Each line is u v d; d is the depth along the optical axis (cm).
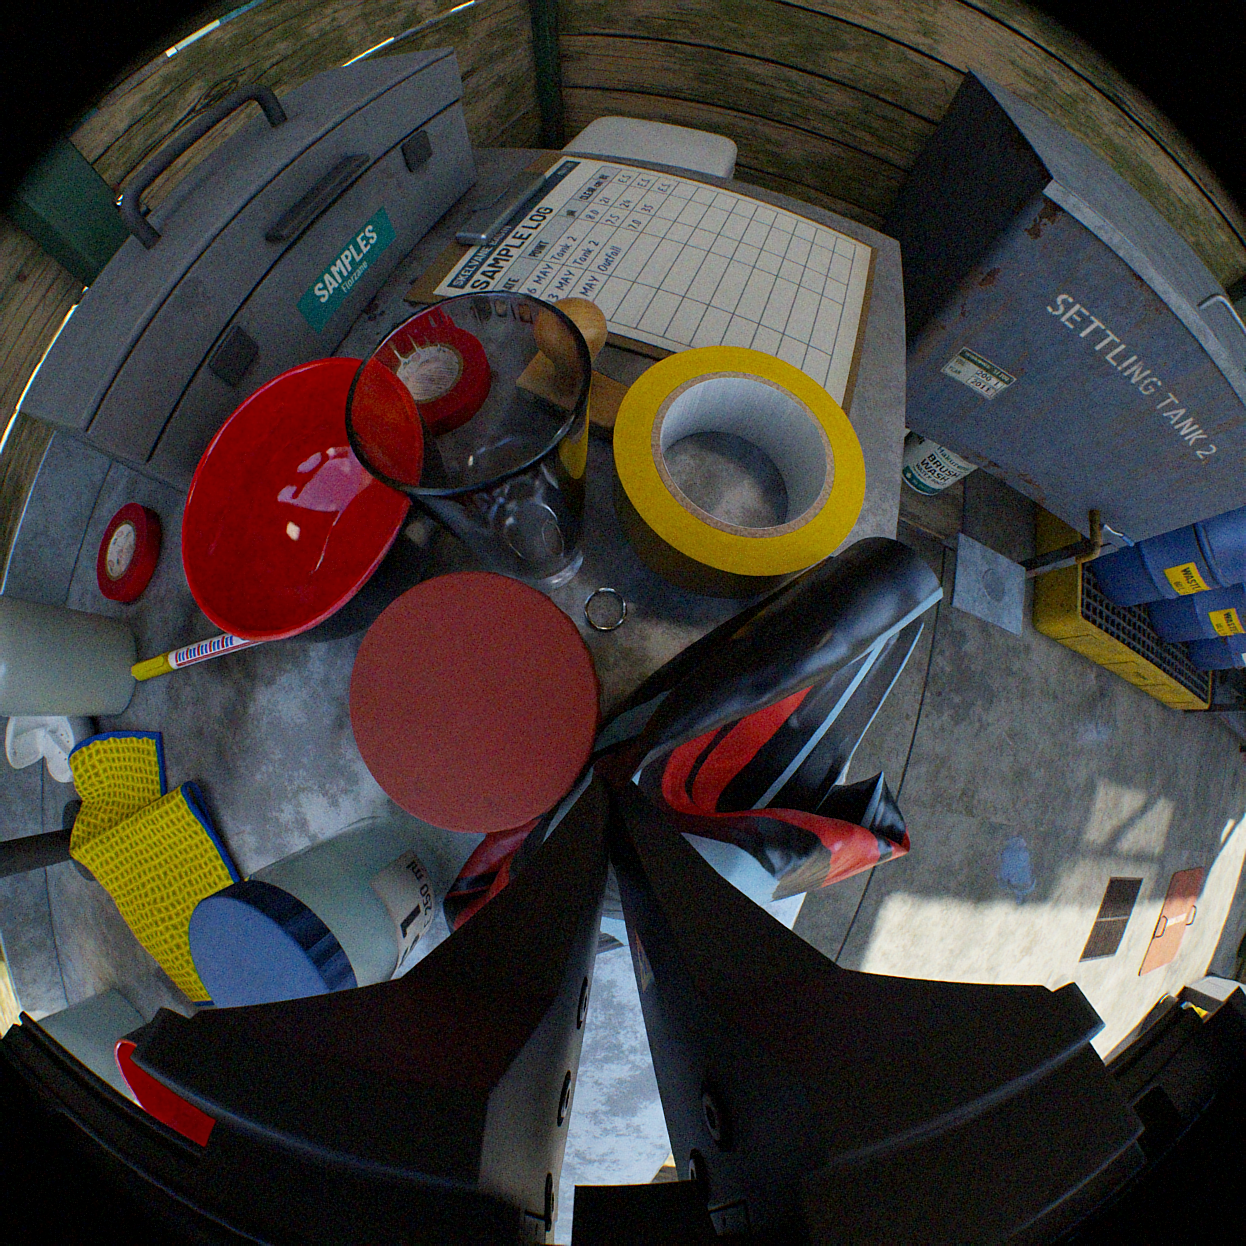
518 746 10.7
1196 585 64.1
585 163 26.8
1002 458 65.9
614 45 47.8
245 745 21.3
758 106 57.0
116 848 18.0
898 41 31.5
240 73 13.7
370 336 24.6
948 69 30.2
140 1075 11.7
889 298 26.1
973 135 30.4
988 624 116.1
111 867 17.6
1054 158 19.8
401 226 22.8
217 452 15.8
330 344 23.4
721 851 10.4
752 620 8.9
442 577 11.1
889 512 23.8
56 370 10.3
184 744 21.1
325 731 21.6
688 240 25.6
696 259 25.3
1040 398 48.6
